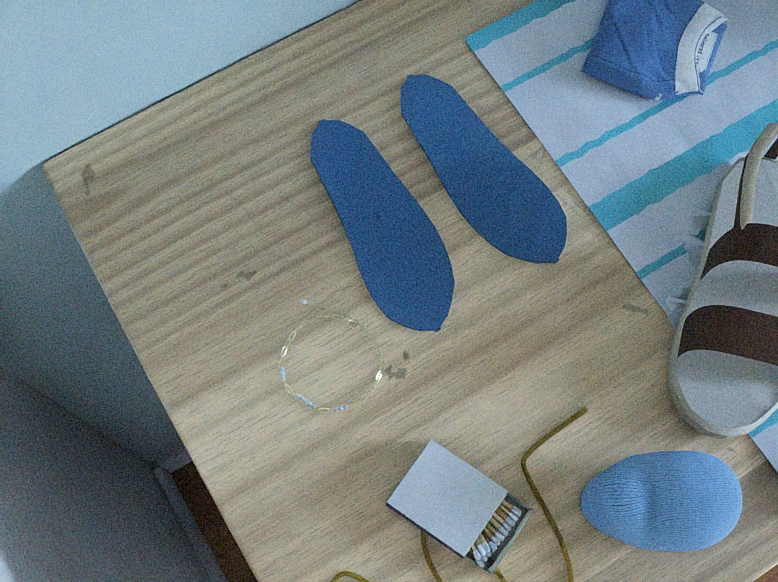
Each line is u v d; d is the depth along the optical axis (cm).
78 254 77.8
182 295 60.9
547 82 65.5
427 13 67.7
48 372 94.1
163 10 58.1
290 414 58.3
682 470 52.3
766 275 59.0
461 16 67.5
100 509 94.4
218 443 57.7
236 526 56.1
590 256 61.4
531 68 65.9
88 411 109.0
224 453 57.5
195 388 58.9
